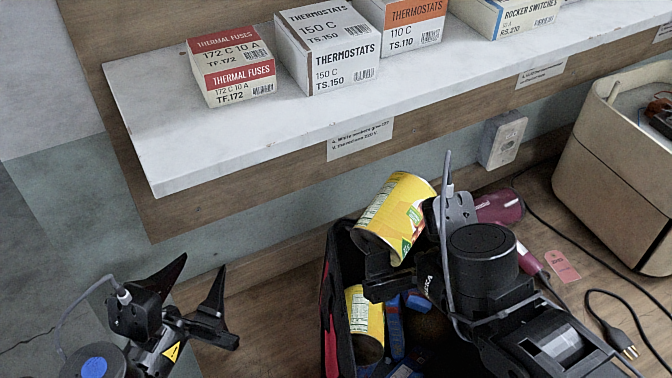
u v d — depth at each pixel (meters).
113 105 0.597
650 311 0.939
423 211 0.532
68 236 0.710
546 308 0.467
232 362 0.867
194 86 0.528
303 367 0.862
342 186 0.937
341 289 0.670
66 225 0.696
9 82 0.541
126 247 0.776
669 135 0.932
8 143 0.583
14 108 0.561
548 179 1.176
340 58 0.501
